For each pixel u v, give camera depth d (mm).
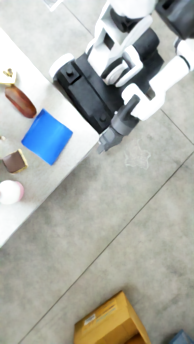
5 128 1203
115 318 1788
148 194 2123
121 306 1877
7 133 1203
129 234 2110
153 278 2108
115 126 1130
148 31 1793
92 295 2089
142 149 2129
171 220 2124
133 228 2112
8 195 1046
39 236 2086
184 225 2126
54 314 2076
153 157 2131
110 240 2104
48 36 2125
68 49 2128
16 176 1200
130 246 2108
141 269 2107
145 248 2112
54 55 2123
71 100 2119
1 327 2060
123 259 2104
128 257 2106
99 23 1261
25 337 2065
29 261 2079
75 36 2132
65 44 2128
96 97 1932
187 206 2131
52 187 1204
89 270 2093
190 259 2122
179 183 2133
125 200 2115
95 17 2141
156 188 2126
